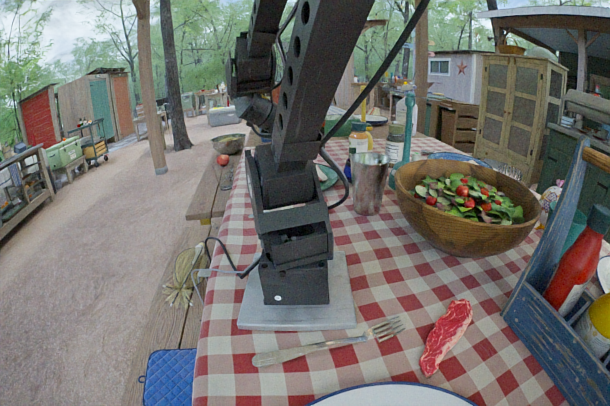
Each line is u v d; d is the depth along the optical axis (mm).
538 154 1907
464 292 355
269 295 330
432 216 363
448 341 272
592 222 179
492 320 297
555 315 202
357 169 527
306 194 323
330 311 329
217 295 363
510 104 2109
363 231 523
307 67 153
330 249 326
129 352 909
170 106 3881
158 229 1922
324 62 153
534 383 191
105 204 2377
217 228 1093
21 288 1042
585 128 1414
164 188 2701
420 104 3399
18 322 779
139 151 4577
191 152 4044
